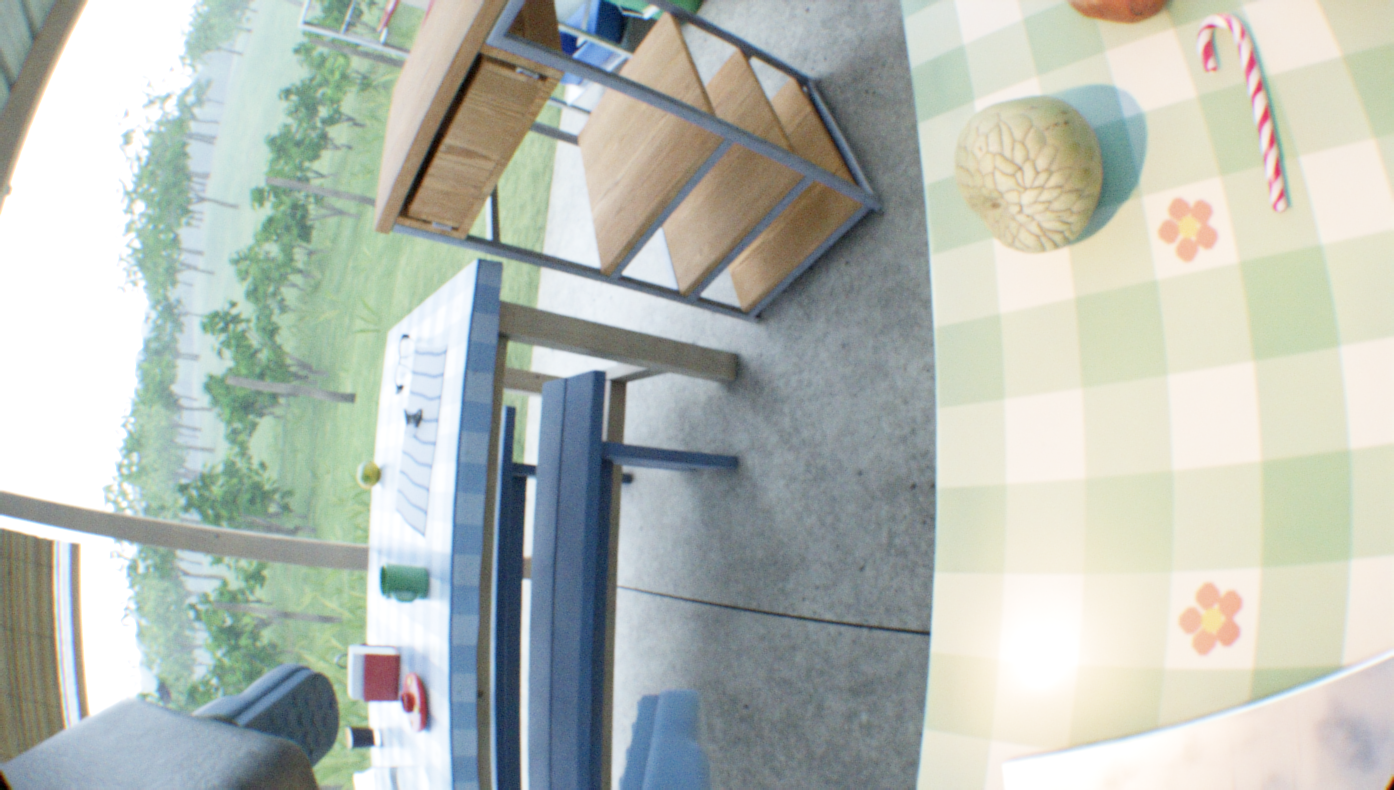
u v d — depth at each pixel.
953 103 0.524
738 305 1.903
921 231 1.447
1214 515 0.324
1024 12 0.470
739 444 1.815
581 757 1.408
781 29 1.931
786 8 1.927
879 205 1.538
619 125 1.597
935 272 0.523
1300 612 0.265
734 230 1.546
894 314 1.479
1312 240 0.286
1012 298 0.465
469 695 1.254
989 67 0.496
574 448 1.587
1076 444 0.410
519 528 2.048
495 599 1.844
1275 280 0.307
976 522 0.462
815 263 1.693
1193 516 0.336
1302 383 0.288
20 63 1.549
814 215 1.626
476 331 1.383
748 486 1.763
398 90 1.431
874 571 1.412
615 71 2.781
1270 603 0.283
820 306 1.659
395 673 1.522
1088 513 0.395
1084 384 0.411
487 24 0.960
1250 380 0.317
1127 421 0.383
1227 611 0.304
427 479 1.462
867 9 1.653
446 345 1.478
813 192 1.639
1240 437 0.318
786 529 1.635
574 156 2.942
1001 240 0.425
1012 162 0.377
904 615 1.331
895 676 1.315
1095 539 0.387
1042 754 0.371
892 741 1.282
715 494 1.859
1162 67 0.373
